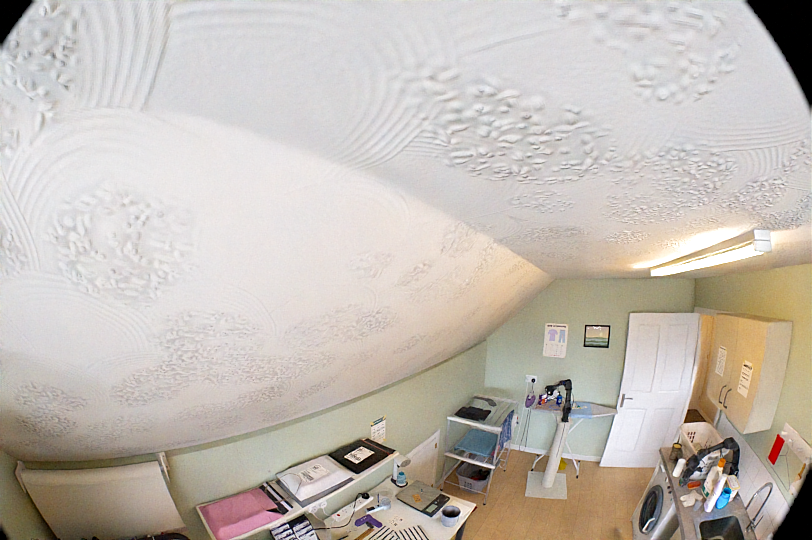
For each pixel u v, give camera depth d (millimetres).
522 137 205
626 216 365
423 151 255
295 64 125
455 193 377
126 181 149
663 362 1828
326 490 1010
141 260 214
